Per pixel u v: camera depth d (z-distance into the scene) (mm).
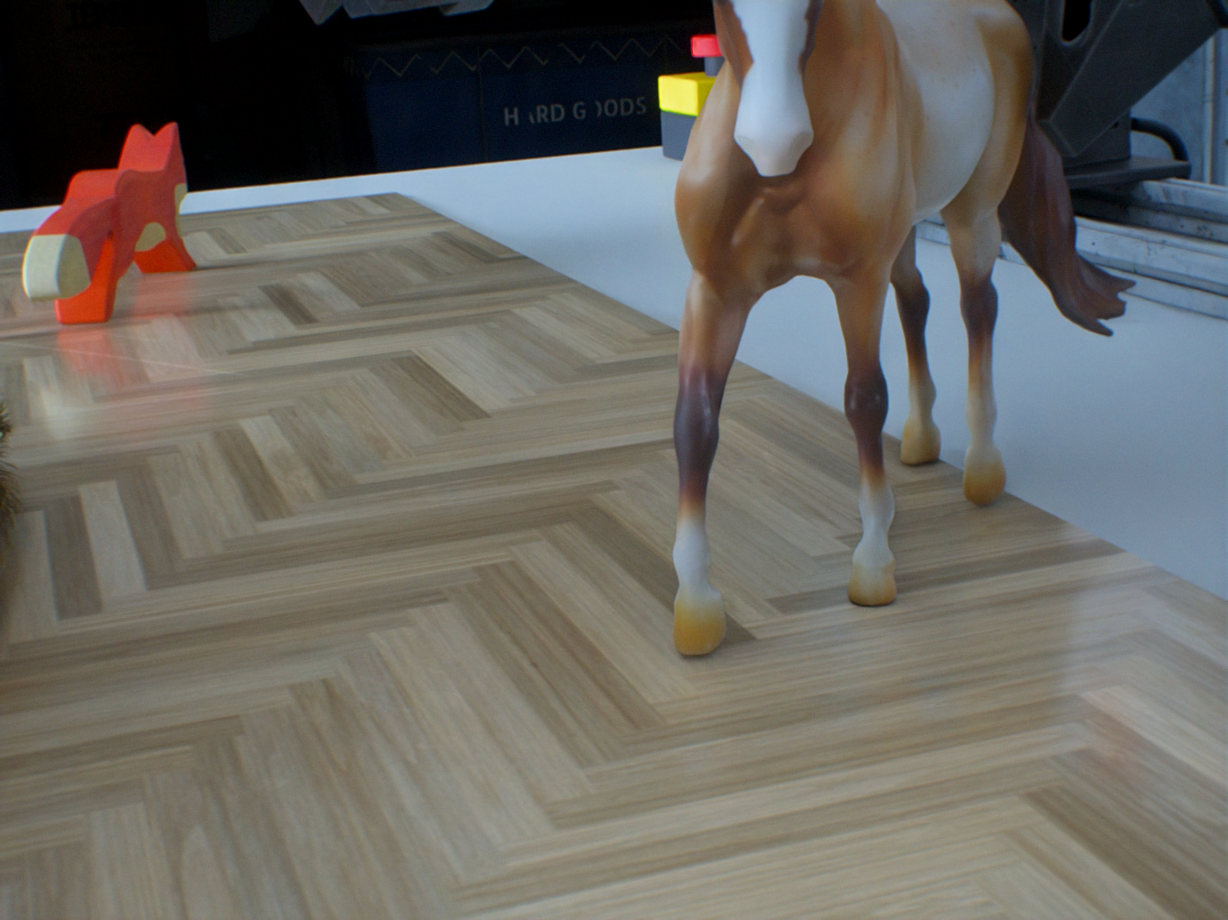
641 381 608
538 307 744
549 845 298
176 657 389
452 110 3866
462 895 284
